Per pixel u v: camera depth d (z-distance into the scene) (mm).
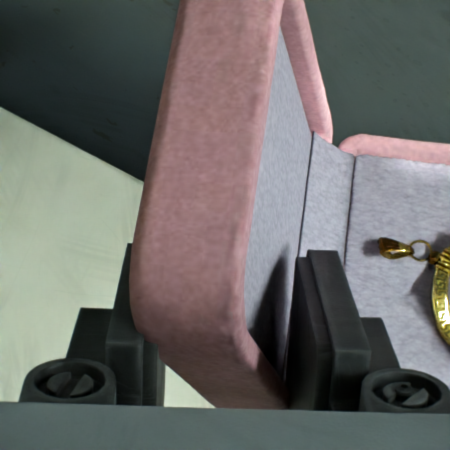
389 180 195
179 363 136
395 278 187
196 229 124
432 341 182
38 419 85
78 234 418
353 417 87
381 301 186
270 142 150
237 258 121
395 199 193
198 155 128
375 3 322
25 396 116
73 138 572
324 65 371
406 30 327
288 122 164
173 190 126
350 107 389
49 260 413
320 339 131
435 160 196
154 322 126
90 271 413
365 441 84
